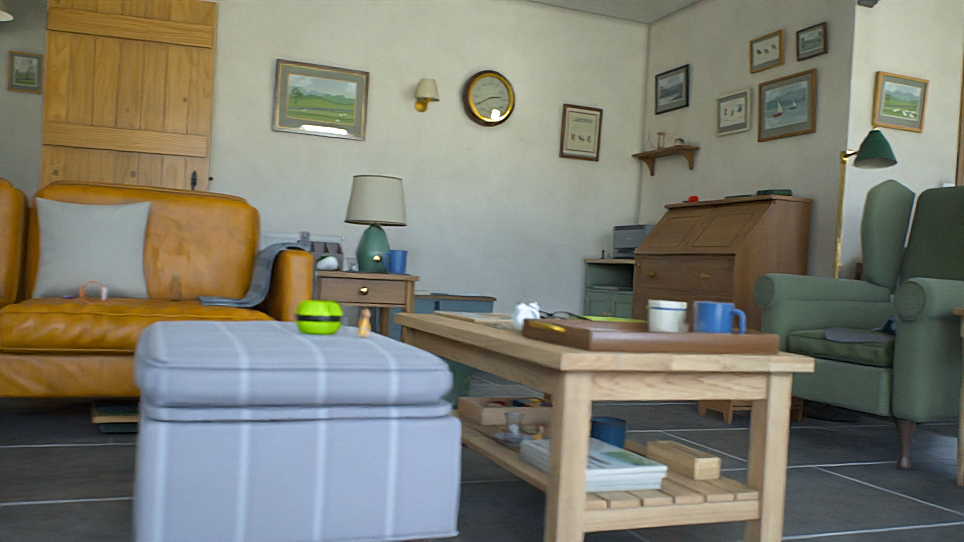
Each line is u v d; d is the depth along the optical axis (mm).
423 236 5225
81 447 2453
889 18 4158
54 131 4366
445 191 5269
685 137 5331
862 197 4135
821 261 4209
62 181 3151
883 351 2850
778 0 4589
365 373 1450
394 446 1474
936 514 2233
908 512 2237
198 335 1600
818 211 4243
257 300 2956
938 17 4283
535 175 5501
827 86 4225
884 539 1979
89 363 2586
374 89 5073
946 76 4320
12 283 3052
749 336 1698
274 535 1401
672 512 1655
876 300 3512
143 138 4471
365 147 5066
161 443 1328
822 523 2084
